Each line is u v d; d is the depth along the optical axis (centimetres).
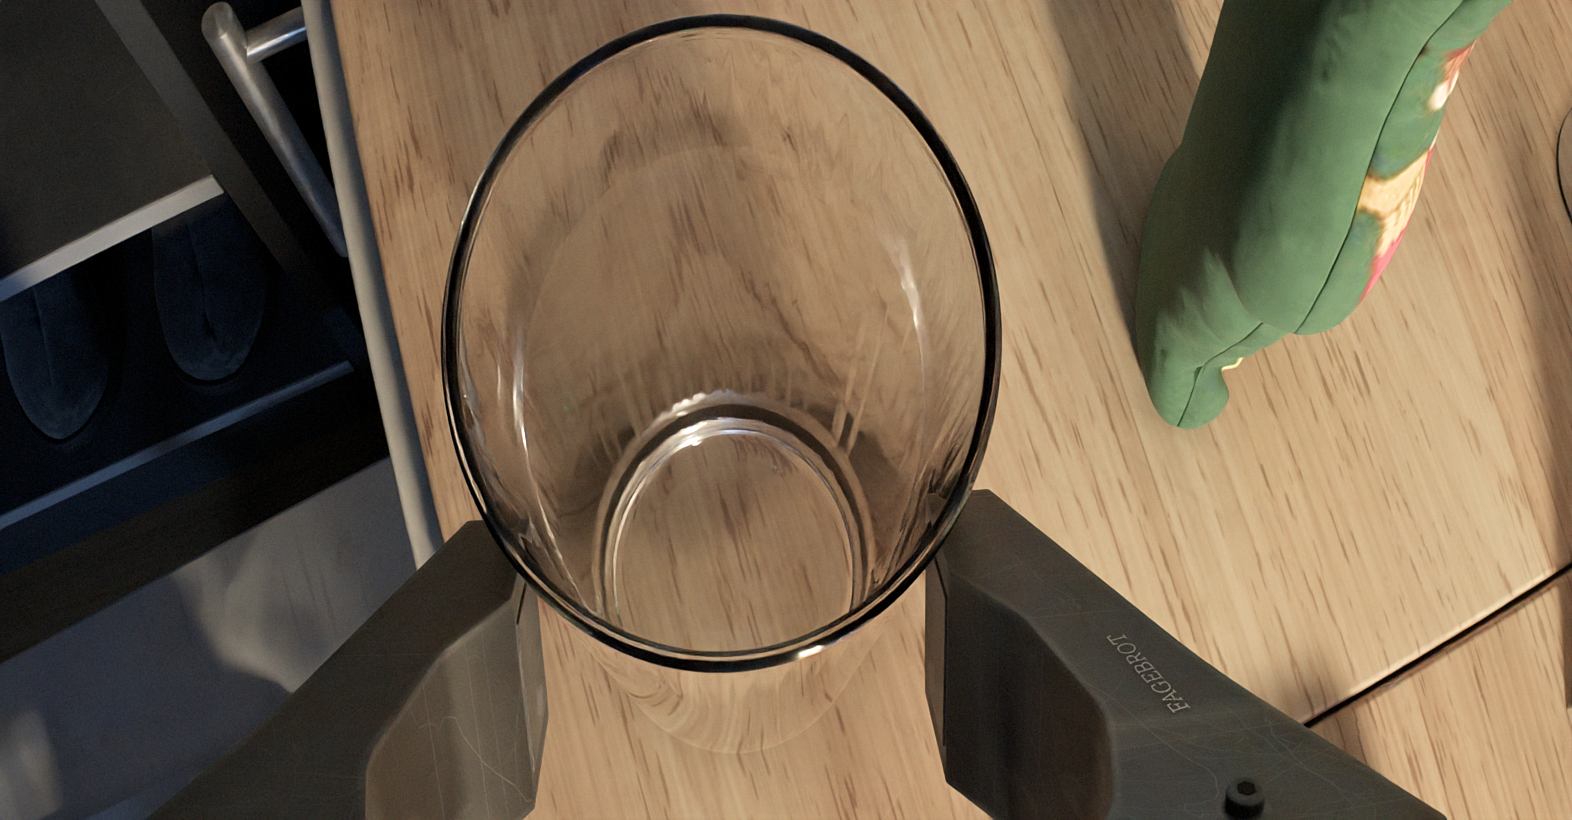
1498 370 31.8
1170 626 30.2
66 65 70.8
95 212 68.8
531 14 33.1
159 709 62.9
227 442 107.5
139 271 97.5
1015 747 16.4
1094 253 32.1
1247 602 30.4
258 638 63.9
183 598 64.1
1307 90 20.5
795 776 29.3
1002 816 16.9
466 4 33.2
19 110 70.1
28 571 110.9
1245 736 13.5
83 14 71.5
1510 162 33.1
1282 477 31.0
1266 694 29.9
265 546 64.9
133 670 63.2
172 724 62.7
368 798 13.5
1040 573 16.7
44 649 63.2
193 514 112.6
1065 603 16.1
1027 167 32.6
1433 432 31.4
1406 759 29.6
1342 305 22.2
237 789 13.2
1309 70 20.4
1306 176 20.9
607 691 29.6
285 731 14.2
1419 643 30.2
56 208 68.8
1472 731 29.8
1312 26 20.2
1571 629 30.4
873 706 29.7
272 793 13.2
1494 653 30.2
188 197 69.9
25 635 109.6
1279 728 13.6
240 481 113.4
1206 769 13.1
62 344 91.3
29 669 63.0
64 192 69.0
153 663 63.4
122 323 96.5
